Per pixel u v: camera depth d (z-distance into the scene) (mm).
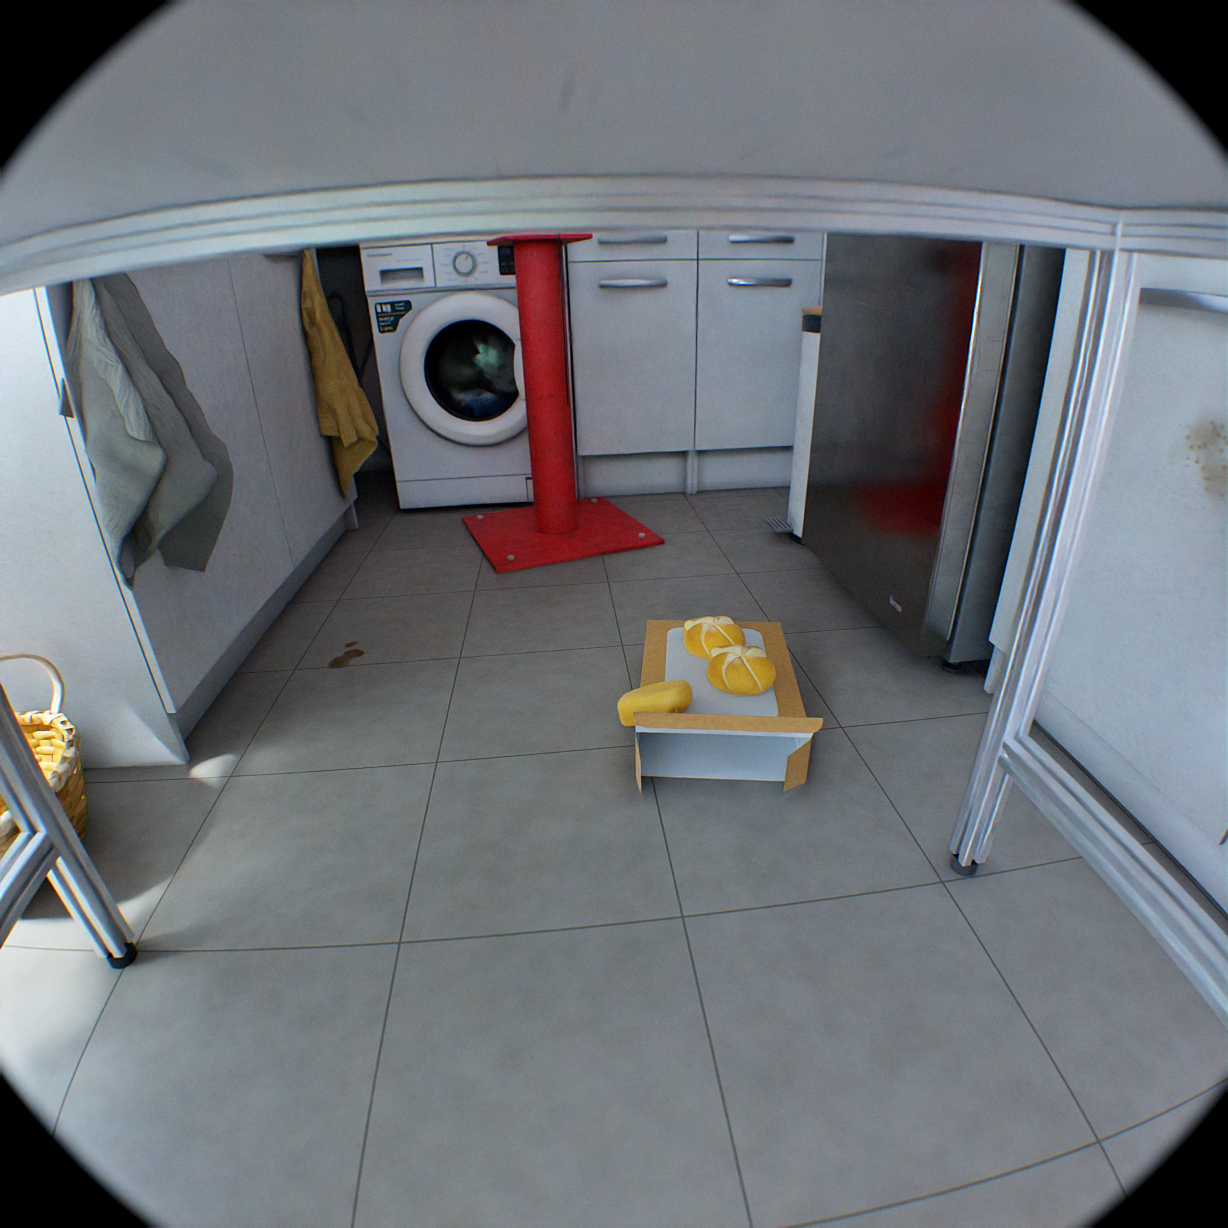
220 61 163
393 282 1881
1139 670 795
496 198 421
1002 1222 456
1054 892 765
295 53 168
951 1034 619
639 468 2288
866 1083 583
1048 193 438
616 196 435
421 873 834
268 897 796
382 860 854
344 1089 586
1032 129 263
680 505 2200
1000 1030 617
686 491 2322
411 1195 504
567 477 1878
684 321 2041
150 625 938
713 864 837
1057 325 884
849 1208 486
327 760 1042
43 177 239
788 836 876
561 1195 507
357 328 2494
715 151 352
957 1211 472
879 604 1282
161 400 842
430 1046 629
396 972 705
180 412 874
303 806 947
